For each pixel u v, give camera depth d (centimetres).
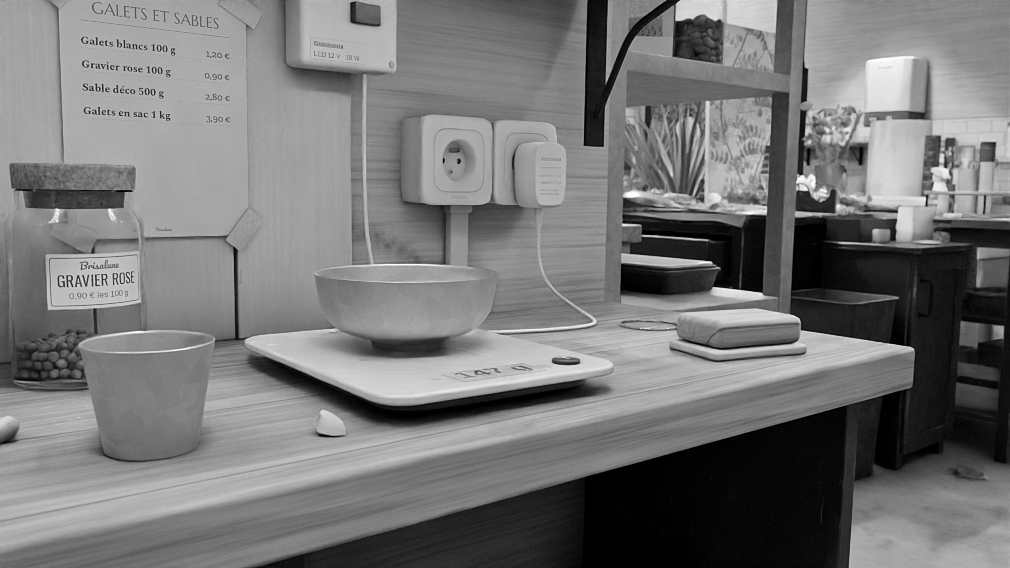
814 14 641.1
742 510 84.3
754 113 437.7
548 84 95.6
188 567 35.6
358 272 64.9
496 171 87.1
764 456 82.0
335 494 39.6
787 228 130.3
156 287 67.6
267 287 73.3
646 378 60.0
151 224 66.6
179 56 66.7
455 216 88.1
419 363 54.9
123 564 34.0
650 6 122.6
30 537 32.0
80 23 62.2
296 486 38.4
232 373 59.6
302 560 41.0
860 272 318.0
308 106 74.0
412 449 43.2
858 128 619.6
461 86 88.3
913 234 324.6
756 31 434.6
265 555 37.7
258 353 60.0
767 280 132.2
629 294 131.6
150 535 34.5
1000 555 241.7
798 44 127.6
